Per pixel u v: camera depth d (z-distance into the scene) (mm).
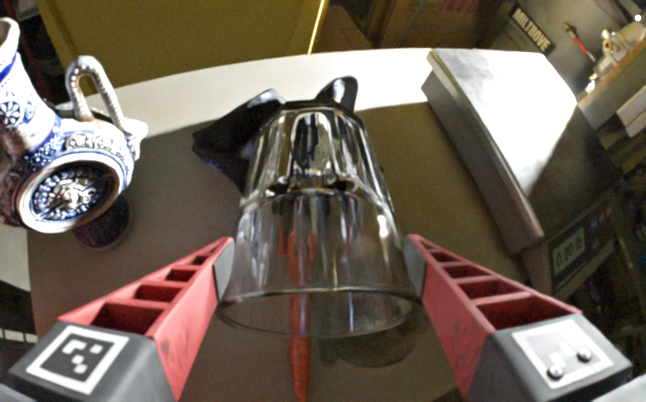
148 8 648
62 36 689
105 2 623
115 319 77
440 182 431
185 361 77
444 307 87
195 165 373
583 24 952
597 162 411
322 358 307
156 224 334
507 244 385
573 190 363
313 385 293
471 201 428
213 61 800
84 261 298
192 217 346
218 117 408
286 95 444
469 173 449
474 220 415
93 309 72
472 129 403
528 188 342
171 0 630
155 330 65
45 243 294
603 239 408
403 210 400
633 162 1267
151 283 89
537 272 360
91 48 761
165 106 401
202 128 397
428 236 391
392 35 1744
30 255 283
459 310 76
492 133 368
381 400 296
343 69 490
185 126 394
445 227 401
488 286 86
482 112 381
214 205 357
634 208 1107
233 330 304
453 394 1144
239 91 433
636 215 1194
